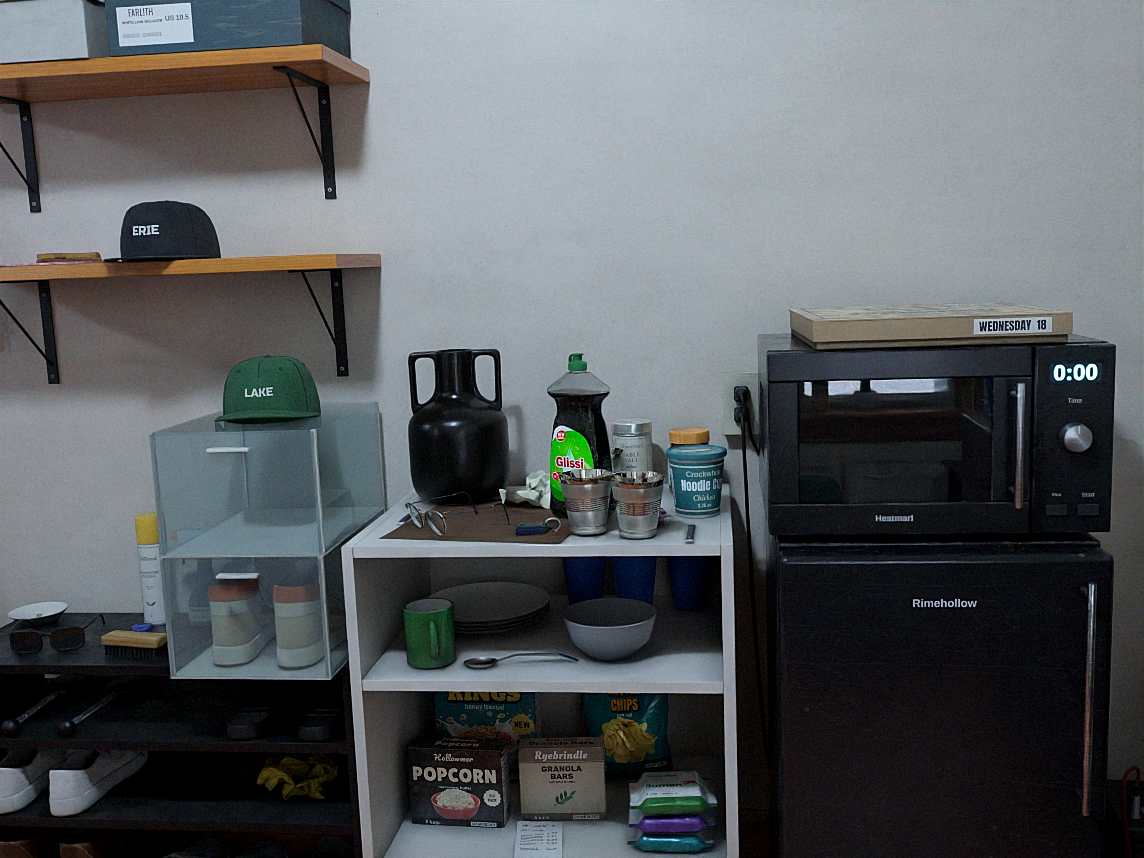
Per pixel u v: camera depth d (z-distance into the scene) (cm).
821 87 201.6
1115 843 196.4
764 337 194.3
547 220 210.7
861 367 164.3
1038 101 197.7
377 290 216.5
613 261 210.4
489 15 206.4
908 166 201.8
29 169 220.4
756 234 206.7
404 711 200.8
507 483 204.1
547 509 194.3
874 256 204.8
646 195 207.9
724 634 169.1
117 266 194.6
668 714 222.4
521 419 217.0
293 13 184.6
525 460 218.1
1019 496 160.1
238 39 186.3
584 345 213.4
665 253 209.1
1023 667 162.6
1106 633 160.6
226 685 225.4
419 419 198.2
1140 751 212.7
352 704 177.8
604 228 209.7
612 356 213.1
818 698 166.9
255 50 186.3
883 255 204.6
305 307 218.6
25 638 205.9
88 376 226.0
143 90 209.4
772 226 206.1
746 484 203.3
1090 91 196.5
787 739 168.4
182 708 214.4
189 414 224.7
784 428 166.9
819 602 164.7
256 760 225.3
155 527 217.9
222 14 186.0
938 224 202.7
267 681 220.5
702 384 211.9
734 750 171.7
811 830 170.0
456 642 193.1
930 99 199.7
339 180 214.1
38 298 224.7
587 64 205.7
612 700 207.8
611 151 207.5
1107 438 161.8
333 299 217.2
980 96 198.7
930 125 200.4
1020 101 198.1
